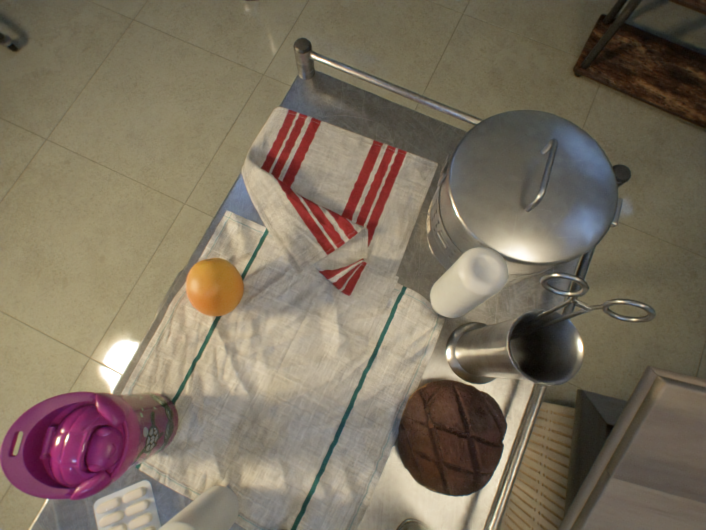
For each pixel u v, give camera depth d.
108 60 1.612
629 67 1.540
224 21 1.655
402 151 0.559
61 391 1.312
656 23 1.640
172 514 0.454
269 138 0.564
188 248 1.425
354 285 0.510
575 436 0.875
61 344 1.348
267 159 0.557
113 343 1.347
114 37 1.638
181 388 0.485
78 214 1.458
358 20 1.653
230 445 0.469
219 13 1.664
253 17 1.659
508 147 0.402
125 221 1.450
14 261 1.417
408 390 0.484
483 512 0.453
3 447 0.330
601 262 1.405
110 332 1.356
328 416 0.477
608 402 0.883
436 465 0.421
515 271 0.421
